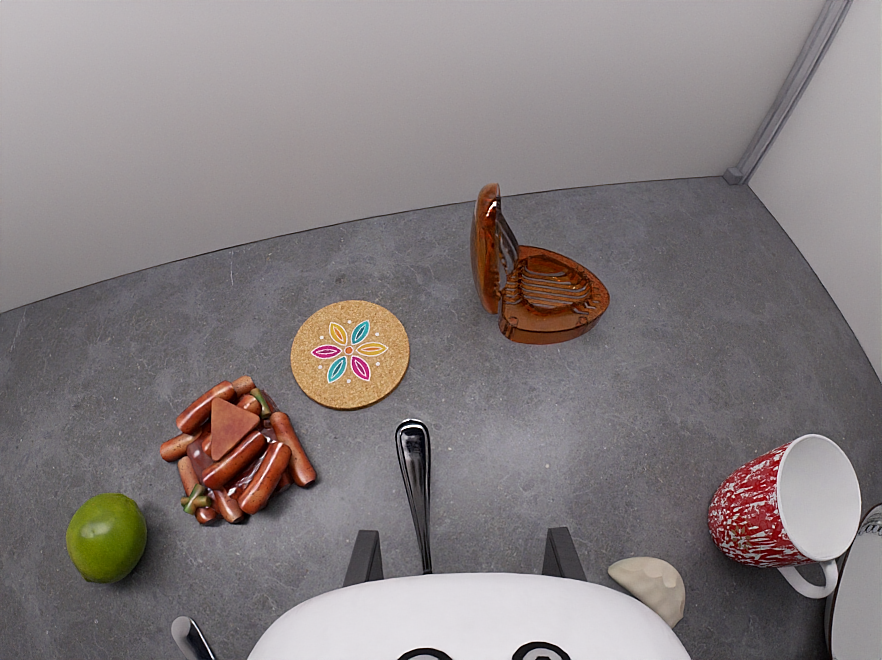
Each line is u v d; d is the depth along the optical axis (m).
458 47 0.284
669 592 0.223
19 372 0.297
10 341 0.313
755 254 0.422
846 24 0.271
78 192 0.271
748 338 0.360
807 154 0.385
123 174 0.278
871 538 0.238
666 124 0.398
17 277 0.305
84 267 0.335
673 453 0.299
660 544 0.262
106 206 0.294
